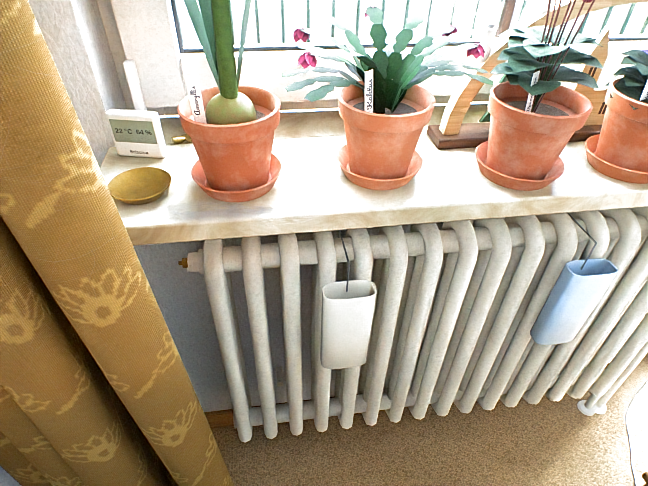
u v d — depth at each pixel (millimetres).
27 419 505
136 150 634
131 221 526
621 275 881
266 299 933
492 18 581
